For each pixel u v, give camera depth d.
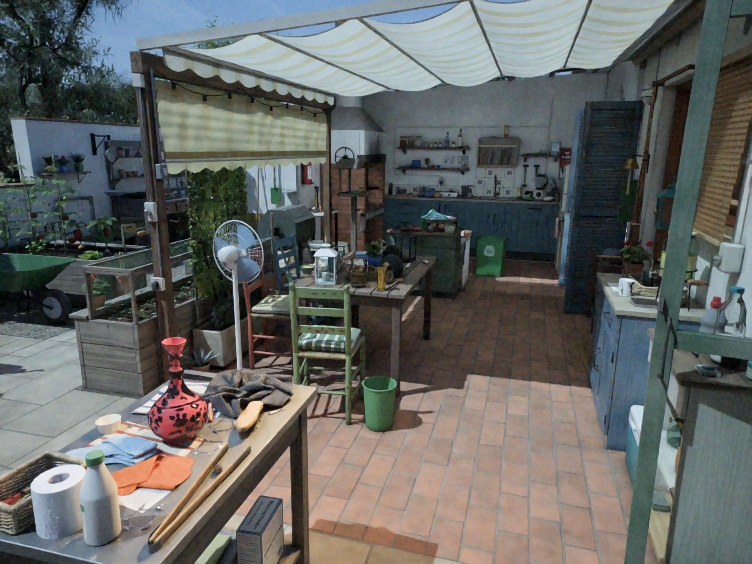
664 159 4.386
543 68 4.913
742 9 1.539
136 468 1.418
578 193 5.263
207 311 4.272
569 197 6.336
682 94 4.213
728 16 1.555
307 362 3.603
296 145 5.342
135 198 7.575
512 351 4.512
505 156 8.336
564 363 4.267
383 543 2.323
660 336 1.805
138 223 7.738
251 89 4.375
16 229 6.219
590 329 5.076
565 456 2.988
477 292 6.332
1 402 3.561
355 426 3.271
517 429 3.262
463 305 5.807
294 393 1.882
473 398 3.655
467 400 3.624
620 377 2.960
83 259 5.456
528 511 2.541
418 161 8.564
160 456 1.487
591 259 5.408
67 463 1.394
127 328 3.531
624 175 5.189
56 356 4.317
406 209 8.373
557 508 2.563
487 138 8.350
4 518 1.251
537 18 3.026
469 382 3.907
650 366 1.839
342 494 2.637
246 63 3.688
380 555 2.254
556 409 3.518
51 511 1.179
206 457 1.497
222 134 4.081
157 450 1.527
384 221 8.518
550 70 5.229
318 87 4.854
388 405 3.170
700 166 1.656
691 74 3.629
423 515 2.497
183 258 3.929
